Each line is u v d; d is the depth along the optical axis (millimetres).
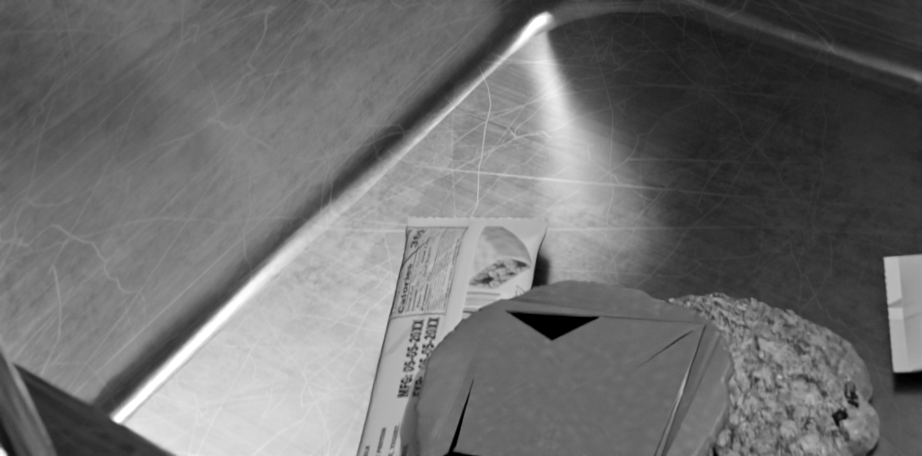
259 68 524
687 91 585
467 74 604
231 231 541
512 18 614
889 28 564
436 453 467
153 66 490
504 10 609
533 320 494
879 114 564
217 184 528
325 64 547
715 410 462
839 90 574
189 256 530
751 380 485
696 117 576
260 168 541
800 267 526
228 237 541
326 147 562
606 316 491
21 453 124
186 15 493
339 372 526
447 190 571
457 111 596
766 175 553
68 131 474
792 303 517
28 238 477
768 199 546
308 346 534
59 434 279
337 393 520
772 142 563
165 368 536
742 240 536
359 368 525
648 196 555
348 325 538
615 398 470
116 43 476
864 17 567
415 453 483
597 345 484
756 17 597
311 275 554
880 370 495
